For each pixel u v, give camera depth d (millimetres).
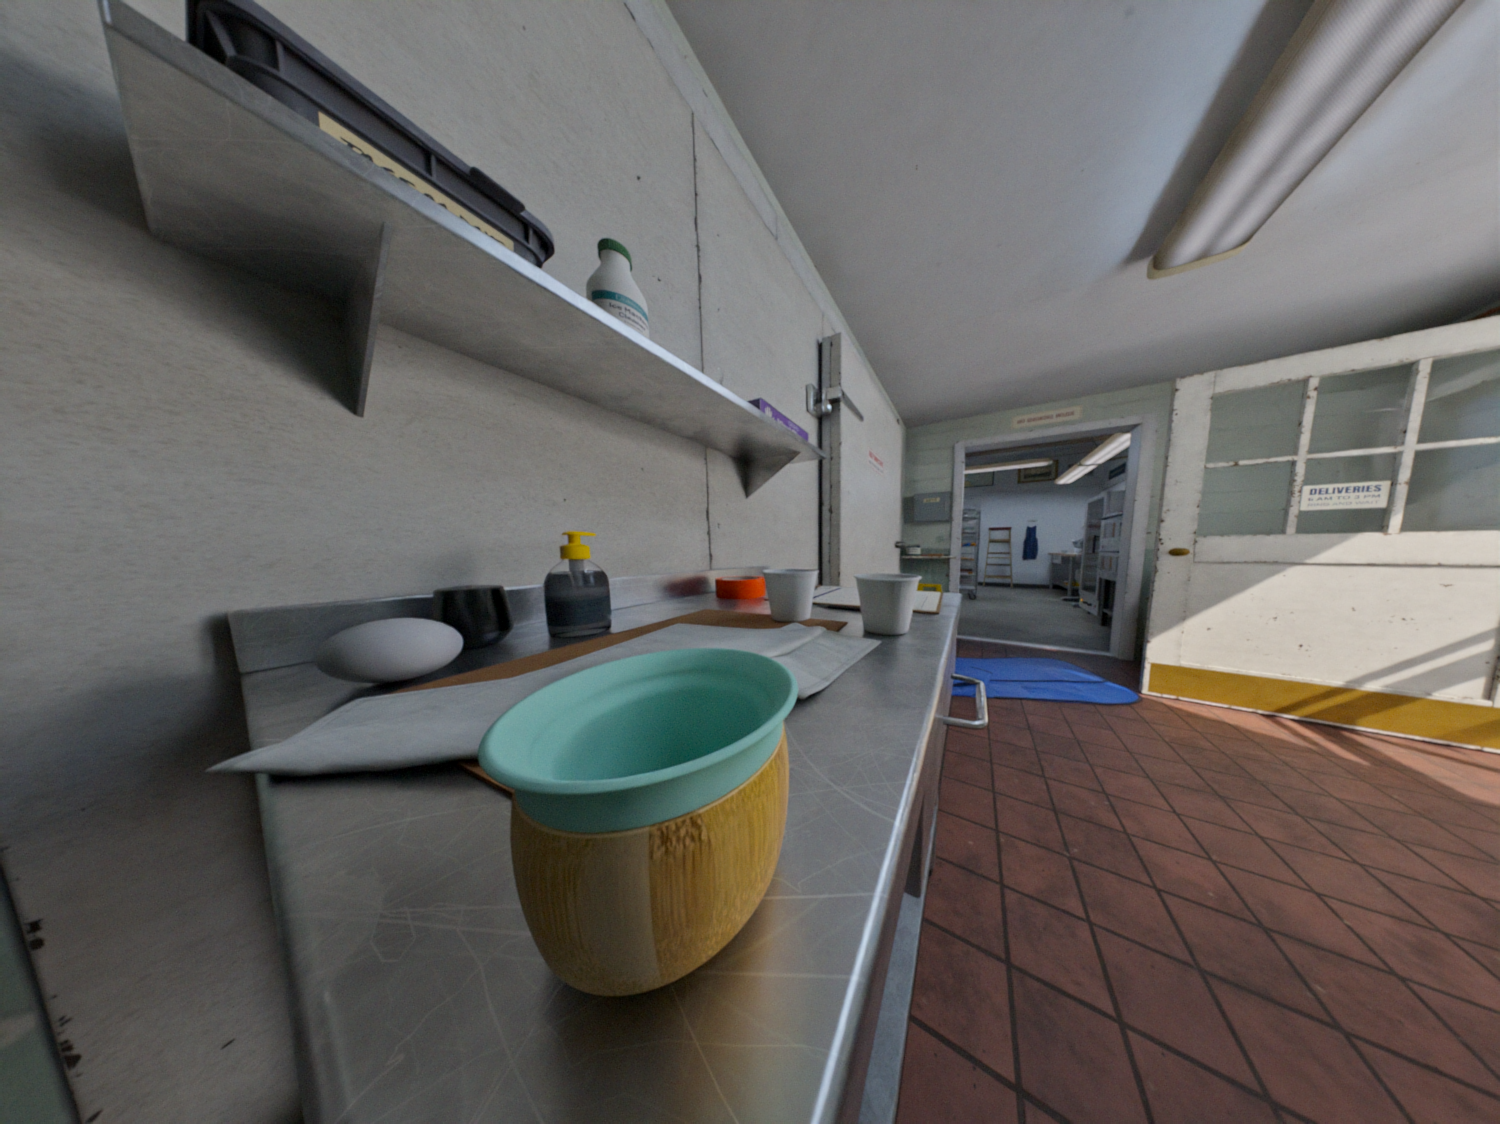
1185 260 1012
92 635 218
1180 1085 441
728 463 769
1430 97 698
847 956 77
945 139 767
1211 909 655
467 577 380
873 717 186
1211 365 1730
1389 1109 422
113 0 136
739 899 71
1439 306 1309
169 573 239
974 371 1780
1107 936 610
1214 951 587
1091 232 995
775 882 95
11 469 198
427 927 84
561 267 450
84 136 211
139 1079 237
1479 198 902
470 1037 65
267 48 191
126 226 222
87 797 219
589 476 494
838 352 1125
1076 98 698
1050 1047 475
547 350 360
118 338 221
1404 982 544
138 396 227
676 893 62
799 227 976
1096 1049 473
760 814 74
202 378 246
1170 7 580
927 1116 418
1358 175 845
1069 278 1165
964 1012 511
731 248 747
